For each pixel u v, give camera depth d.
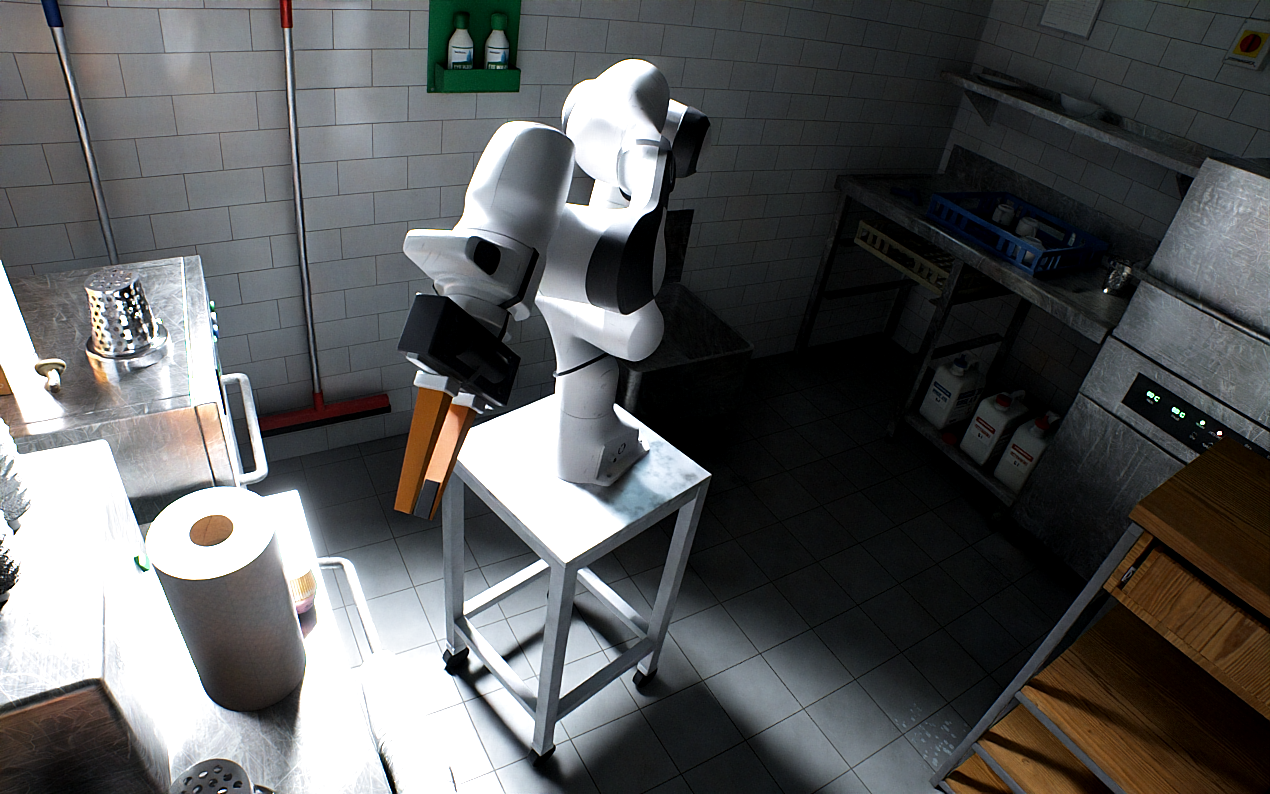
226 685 0.712
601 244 0.670
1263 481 1.284
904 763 1.744
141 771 0.590
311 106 1.780
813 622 2.105
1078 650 1.520
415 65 1.860
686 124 0.980
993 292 2.796
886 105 2.836
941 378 2.711
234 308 1.969
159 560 0.623
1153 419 1.940
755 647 2.004
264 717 0.743
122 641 0.605
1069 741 1.349
